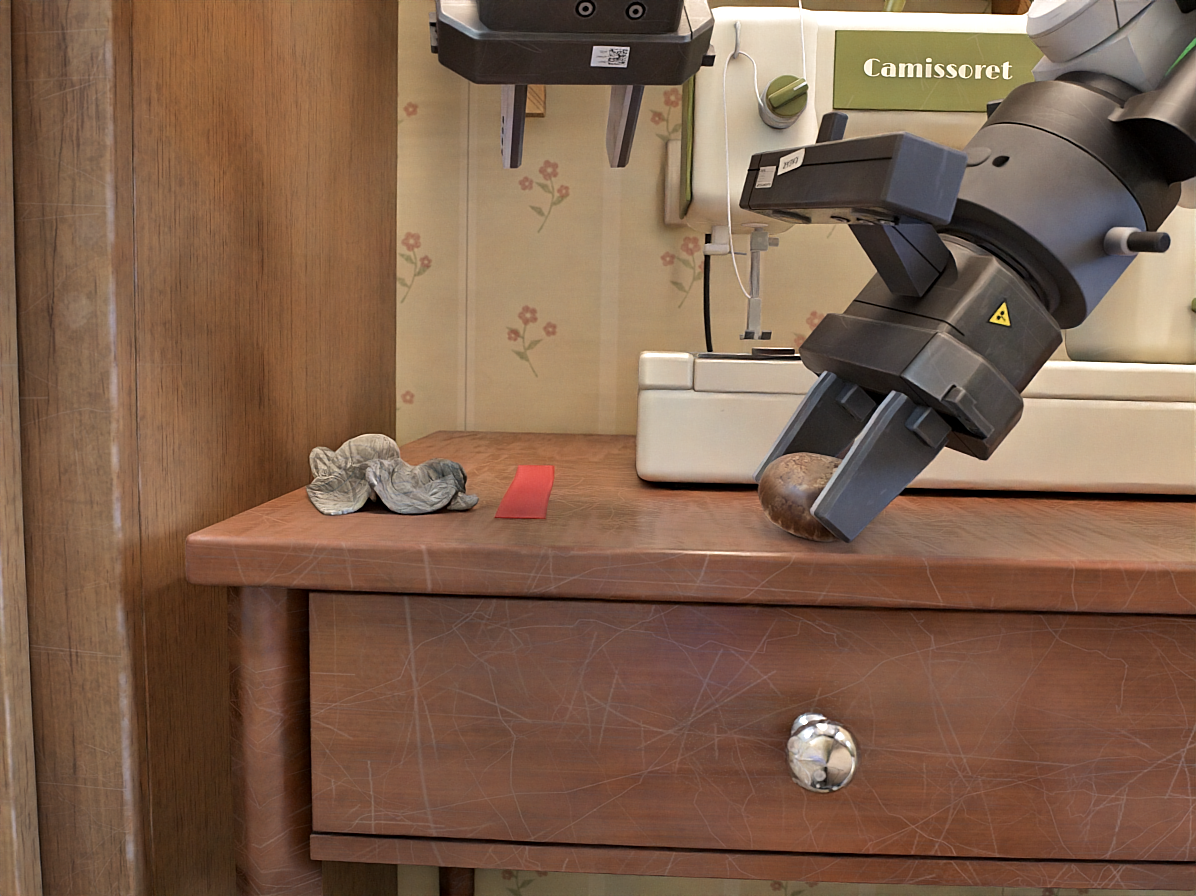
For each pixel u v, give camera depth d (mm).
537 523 442
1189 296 553
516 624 408
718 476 550
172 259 464
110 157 406
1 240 399
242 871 438
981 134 418
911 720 405
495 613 408
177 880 481
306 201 650
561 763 413
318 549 397
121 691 428
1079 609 386
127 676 430
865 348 411
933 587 387
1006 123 409
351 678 414
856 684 404
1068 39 411
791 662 405
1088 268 389
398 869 959
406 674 413
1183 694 399
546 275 898
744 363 543
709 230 638
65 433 418
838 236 883
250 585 400
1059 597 385
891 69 561
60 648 427
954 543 414
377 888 878
